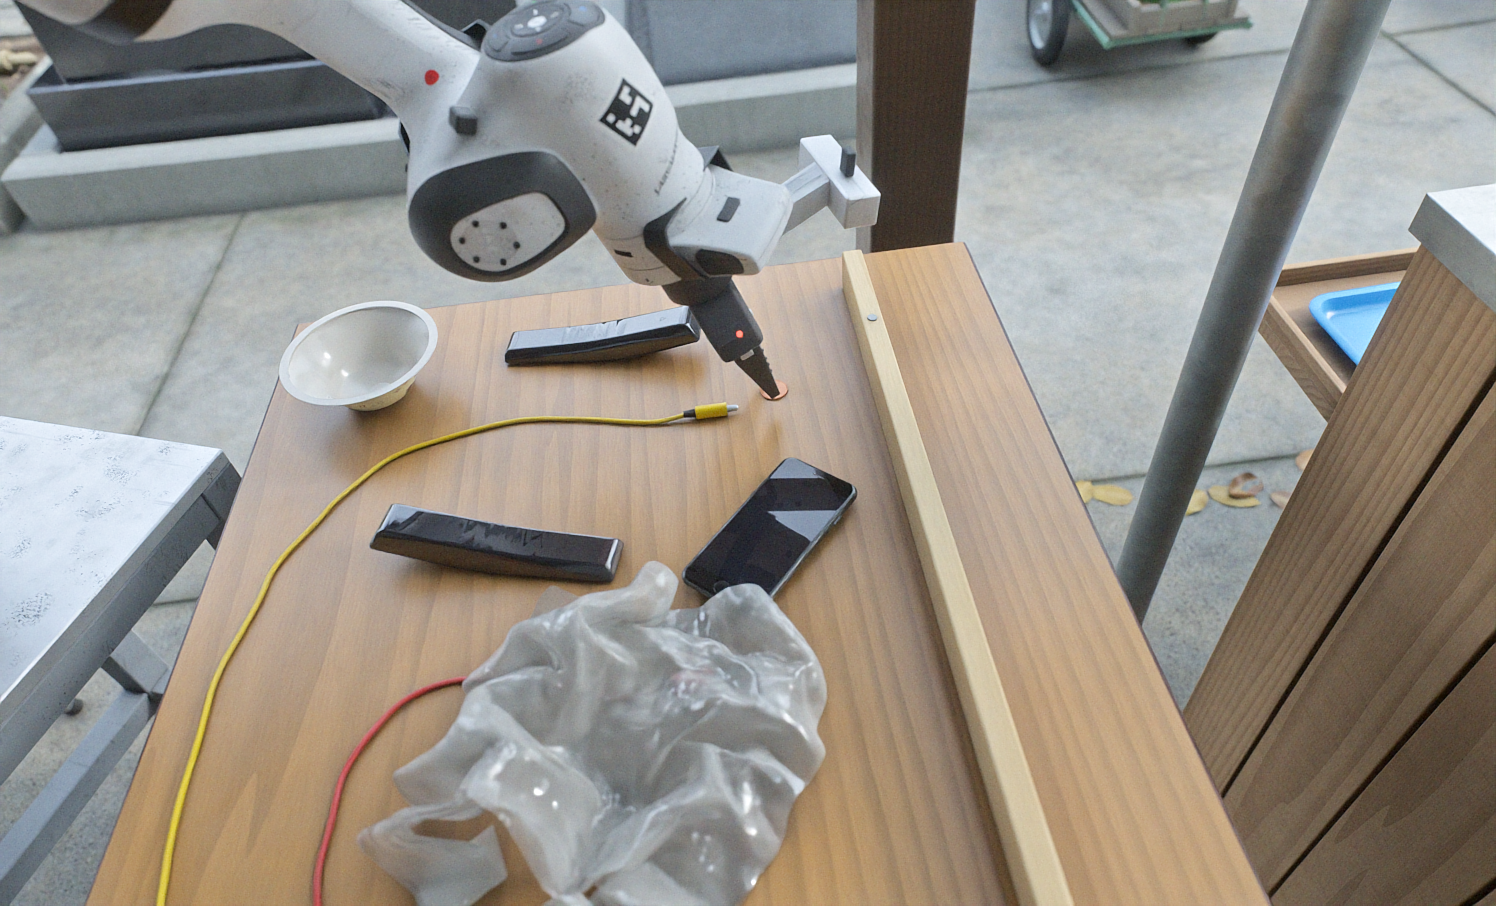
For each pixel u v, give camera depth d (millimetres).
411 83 635
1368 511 834
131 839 581
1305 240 2070
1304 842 1010
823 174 678
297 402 845
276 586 705
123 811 594
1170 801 553
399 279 2212
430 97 625
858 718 600
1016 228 2179
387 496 759
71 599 746
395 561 713
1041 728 588
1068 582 659
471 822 572
